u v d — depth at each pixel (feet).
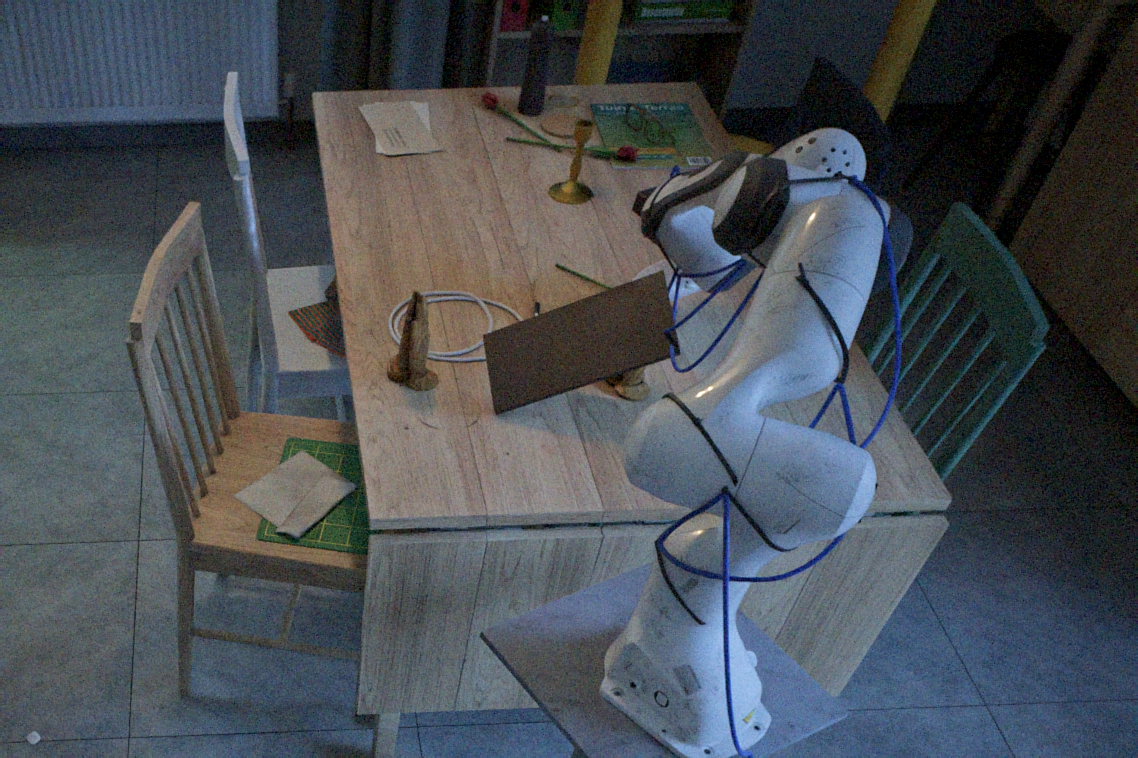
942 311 6.118
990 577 8.311
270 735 7.463
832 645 5.900
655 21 10.970
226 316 10.493
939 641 7.926
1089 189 9.329
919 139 12.522
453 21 11.303
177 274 6.006
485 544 5.190
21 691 7.714
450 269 6.415
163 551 8.555
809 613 5.683
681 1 10.863
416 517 5.134
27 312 10.562
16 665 7.860
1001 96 12.117
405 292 6.273
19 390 9.818
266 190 11.943
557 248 6.544
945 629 7.996
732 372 3.708
